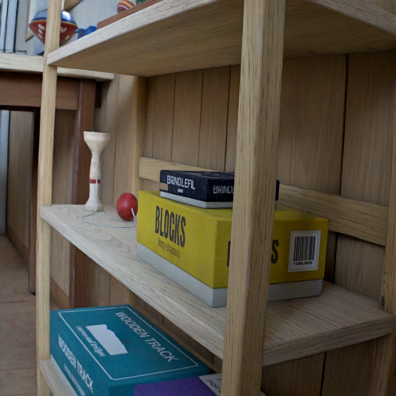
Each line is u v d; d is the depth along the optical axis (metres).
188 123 1.121
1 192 3.190
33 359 1.544
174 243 0.675
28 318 1.879
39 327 1.215
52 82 1.174
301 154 0.806
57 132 2.087
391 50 0.645
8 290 2.163
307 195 0.776
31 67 1.378
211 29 0.665
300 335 0.522
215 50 0.827
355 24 0.540
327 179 0.755
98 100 1.605
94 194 1.191
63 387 1.104
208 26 0.648
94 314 1.203
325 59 0.757
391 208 0.615
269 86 0.462
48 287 1.219
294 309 0.607
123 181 1.441
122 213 1.084
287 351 0.511
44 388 1.234
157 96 1.256
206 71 1.057
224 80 0.998
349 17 0.517
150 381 0.906
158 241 0.722
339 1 0.504
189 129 1.117
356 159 0.704
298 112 0.812
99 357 0.972
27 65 1.371
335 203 0.724
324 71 0.759
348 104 0.717
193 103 1.103
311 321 0.568
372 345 0.672
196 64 1.011
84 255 1.577
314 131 0.780
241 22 0.607
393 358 0.614
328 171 0.753
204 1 0.539
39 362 1.222
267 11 0.453
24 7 2.917
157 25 0.667
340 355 0.725
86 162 1.552
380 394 0.621
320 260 0.661
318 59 0.770
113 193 1.512
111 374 0.908
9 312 1.909
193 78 1.104
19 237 2.832
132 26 0.710
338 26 0.562
